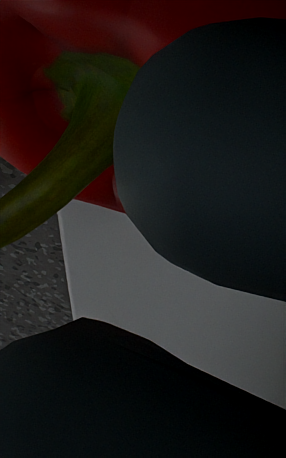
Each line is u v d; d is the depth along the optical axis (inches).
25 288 12.10
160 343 11.55
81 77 4.86
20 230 4.94
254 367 11.32
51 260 11.20
